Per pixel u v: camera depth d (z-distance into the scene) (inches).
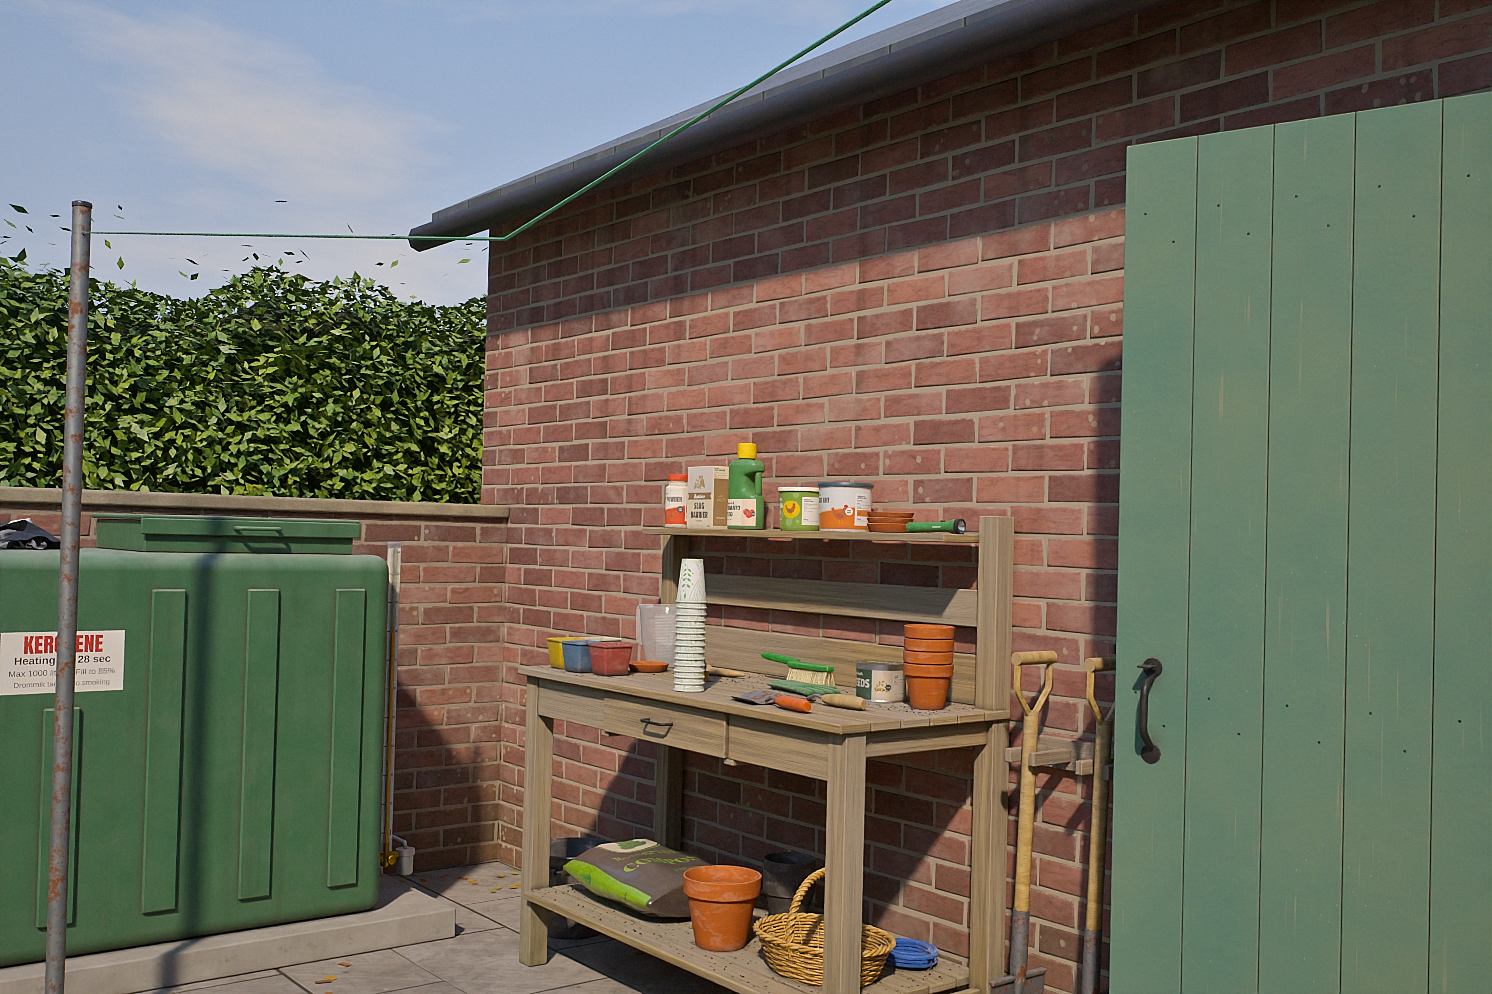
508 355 210.94
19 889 142.13
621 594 184.98
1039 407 130.74
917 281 143.77
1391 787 95.67
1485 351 93.07
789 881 143.67
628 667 153.38
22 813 142.29
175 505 178.96
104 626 147.15
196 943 152.29
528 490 204.87
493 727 208.22
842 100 137.28
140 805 149.41
